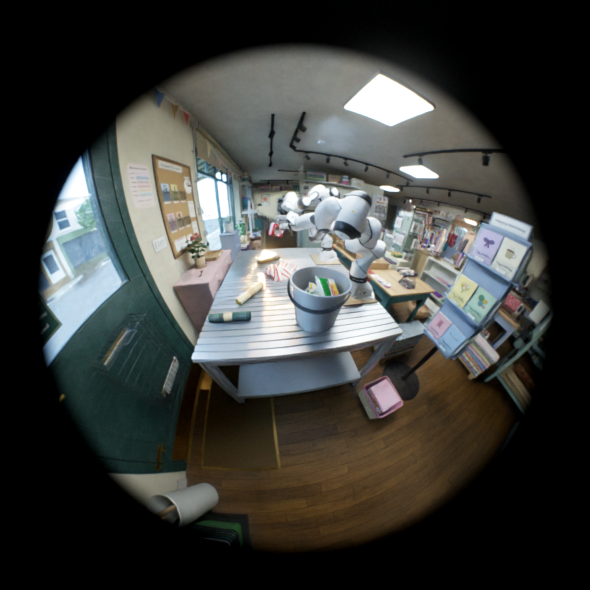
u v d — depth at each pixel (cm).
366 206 45.7
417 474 46.6
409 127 72.4
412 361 133.8
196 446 67.6
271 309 82.5
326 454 73.0
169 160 63.0
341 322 75.5
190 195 106.5
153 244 69.4
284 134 140.7
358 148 164.0
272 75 37.2
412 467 52.4
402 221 180.4
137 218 52.4
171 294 92.5
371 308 85.5
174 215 88.0
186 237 110.7
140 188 48.1
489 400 68.9
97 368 25.3
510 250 25.4
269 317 77.2
